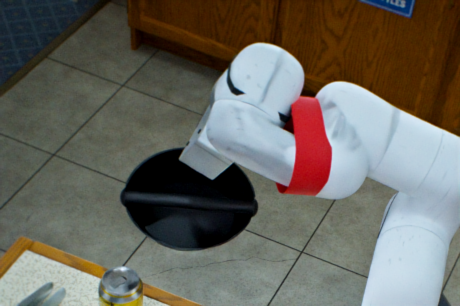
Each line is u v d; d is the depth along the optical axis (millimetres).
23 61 3172
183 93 3159
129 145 2962
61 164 2872
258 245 2746
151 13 3105
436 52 2778
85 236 2692
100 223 2732
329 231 2816
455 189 1028
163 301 1589
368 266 2742
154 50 3294
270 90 987
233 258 2702
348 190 1016
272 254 2730
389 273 1033
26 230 2682
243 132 981
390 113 1019
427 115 2936
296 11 2873
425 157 1017
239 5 2949
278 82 989
